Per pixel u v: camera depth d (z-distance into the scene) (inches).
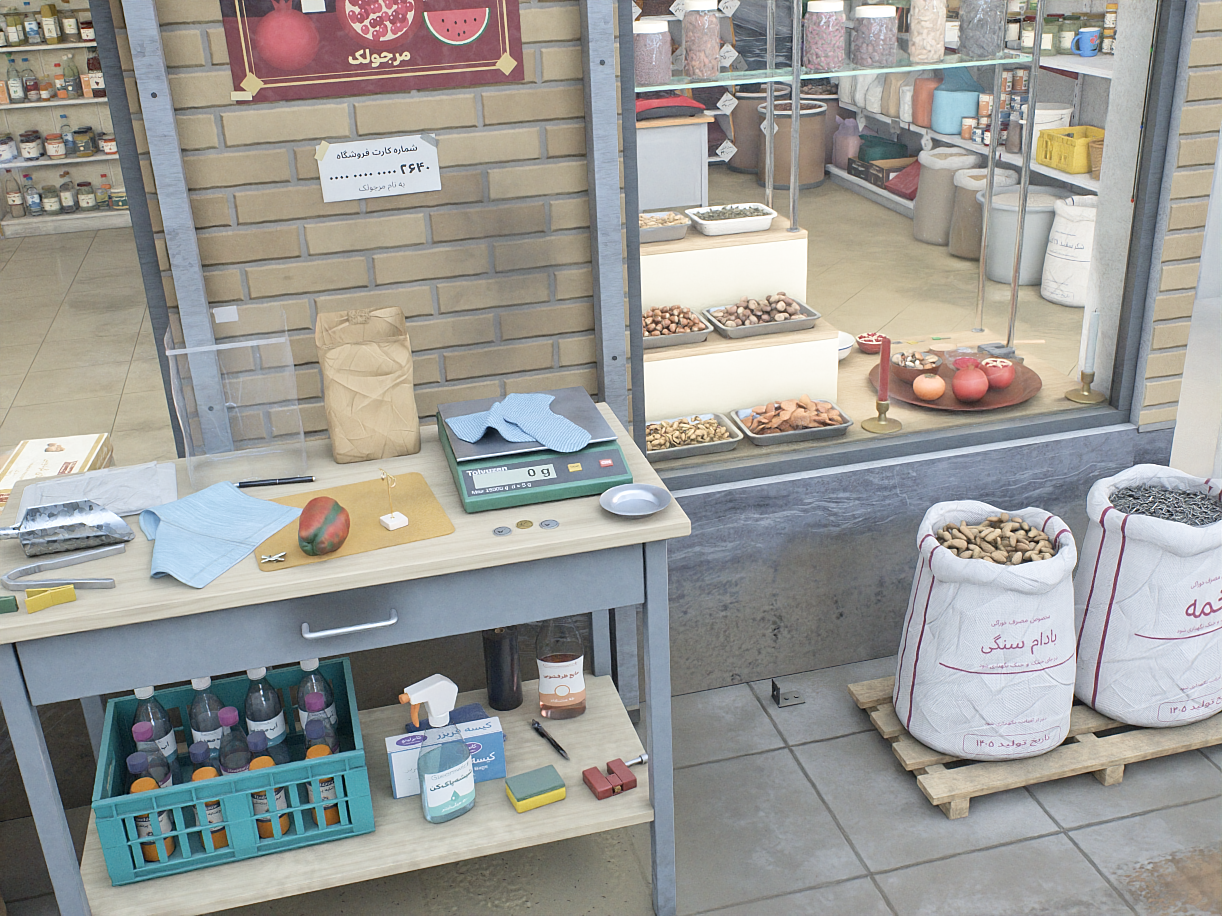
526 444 80.21
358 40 85.09
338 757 80.48
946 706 97.40
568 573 75.83
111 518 76.94
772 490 107.12
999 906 88.19
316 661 87.48
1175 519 98.29
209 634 71.45
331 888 92.44
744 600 110.74
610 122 89.12
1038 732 97.36
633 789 86.72
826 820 97.03
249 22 82.99
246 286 89.53
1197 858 91.70
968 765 102.37
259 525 76.13
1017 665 94.89
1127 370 113.09
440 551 72.72
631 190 95.16
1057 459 113.46
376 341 81.95
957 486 111.82
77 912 76.18
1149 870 90.79
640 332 99.79
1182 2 100.65
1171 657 98.34
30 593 68.78
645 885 91.43
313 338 92.18
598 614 97.23
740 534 108.01
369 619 73.64
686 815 98.19
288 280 90.11
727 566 108.93
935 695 97.74
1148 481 104.24
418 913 89.80
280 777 80.15
